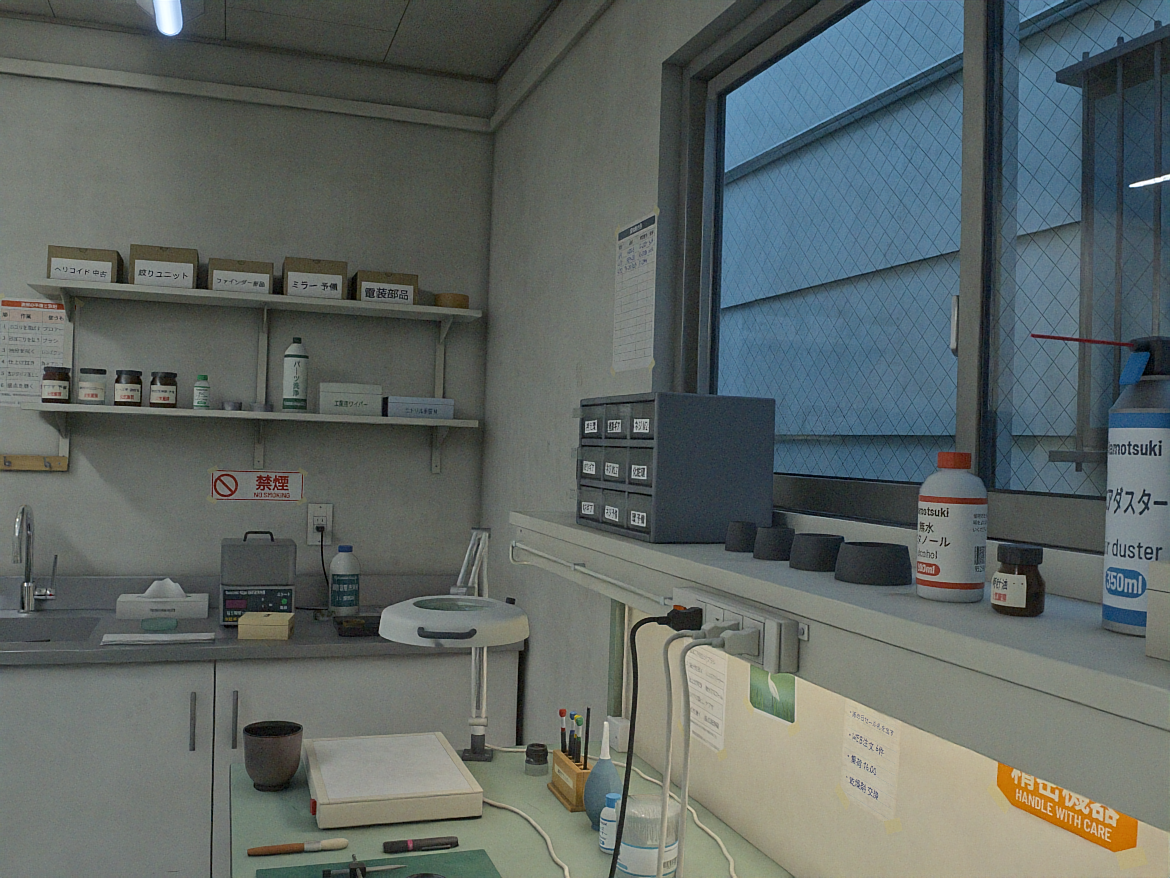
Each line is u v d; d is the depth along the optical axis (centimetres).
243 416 269.0
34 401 269.5
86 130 273.4
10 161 267.1
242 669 236.1
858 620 78.9
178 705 231.4
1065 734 59.2
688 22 178.3
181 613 264.8
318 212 294.6
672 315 190.1
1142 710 53.7
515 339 280.0
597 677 210.4
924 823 102.7
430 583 303.4
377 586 298.1
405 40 281.9
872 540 114.9
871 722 112.0
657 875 89.1
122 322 277.0
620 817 98.4
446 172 307.1
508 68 297.9
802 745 125.3
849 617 80.1
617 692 180.4
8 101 266.7
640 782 160.7
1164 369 69.0
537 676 250.1
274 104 288.9
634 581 123.4
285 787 151.0
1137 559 68.2
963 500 82.3
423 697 250.5
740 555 114.9
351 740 163.9
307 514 294.1
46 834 221.9
